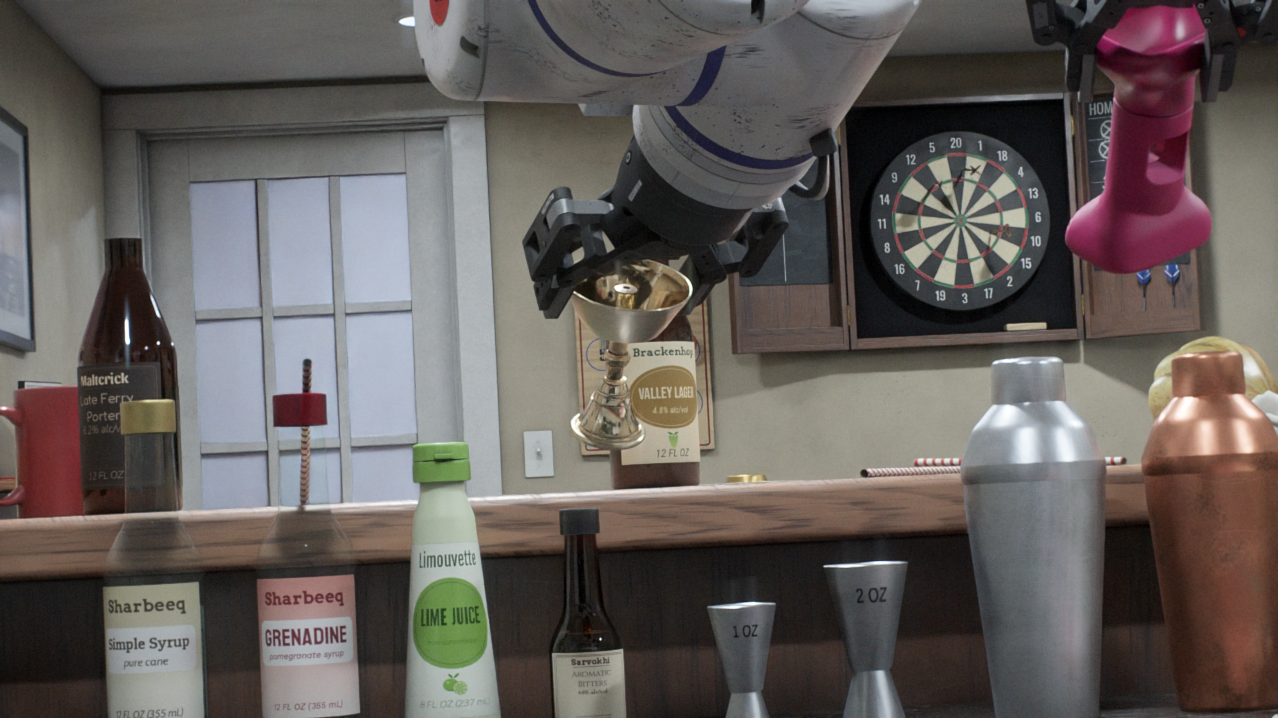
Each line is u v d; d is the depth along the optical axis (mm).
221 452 6612
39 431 1943
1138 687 1812
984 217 6604
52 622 1778
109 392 1805
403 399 6653
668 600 1800
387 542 1722
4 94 5257
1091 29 1278
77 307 6032
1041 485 1592
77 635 1778
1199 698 1641
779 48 1262
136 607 1617
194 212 6655
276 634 1621
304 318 6653
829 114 1315
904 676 1805
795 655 1802
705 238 1416
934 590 1809
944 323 6622
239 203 6662
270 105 6564
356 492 6634
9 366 5175
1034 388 1615
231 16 5707
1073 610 1596
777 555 1805
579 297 1491
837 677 1802
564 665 1634
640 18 1108
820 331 6544
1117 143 1356
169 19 5707
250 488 6621
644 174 1398
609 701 1634
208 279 6647
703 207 1391
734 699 1591
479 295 6562
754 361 6605
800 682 1801
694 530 1732
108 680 1631
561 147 6612
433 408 6640
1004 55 6683
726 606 1619
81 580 1781
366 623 1788
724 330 6606
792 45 1261
